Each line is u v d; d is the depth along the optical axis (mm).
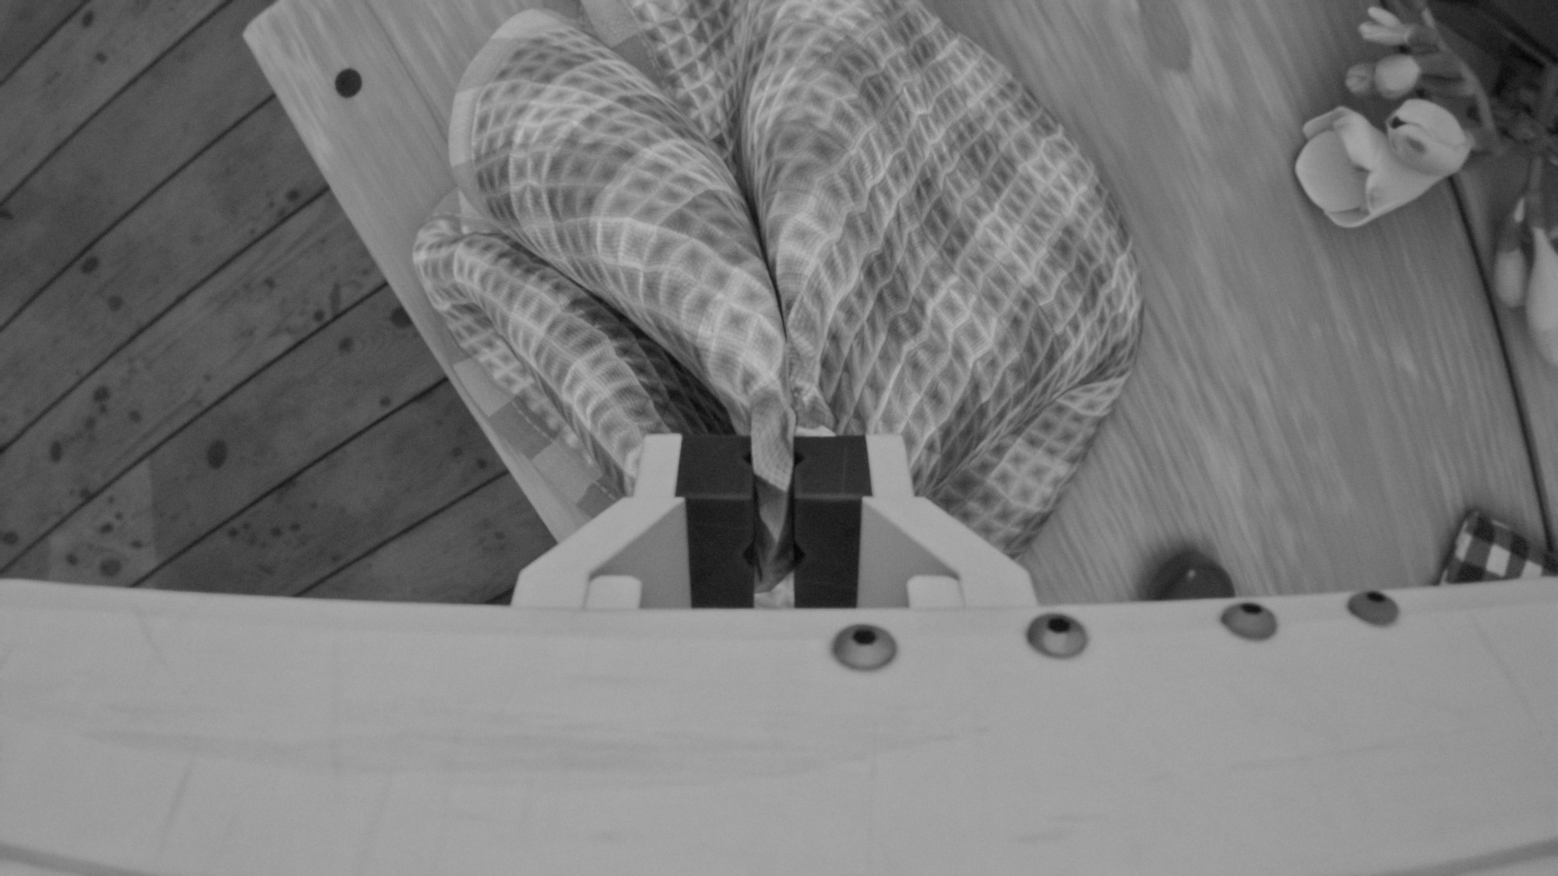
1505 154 298
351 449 1212
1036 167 257
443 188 292
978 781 91
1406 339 316
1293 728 95
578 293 233
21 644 100
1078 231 256
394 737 94
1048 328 234
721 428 224
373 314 1166
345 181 290
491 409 308
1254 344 315
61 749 88
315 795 88
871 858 85
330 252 1143
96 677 97
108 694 95
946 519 137
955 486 310
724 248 178
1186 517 331
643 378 212
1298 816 86
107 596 108
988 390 215
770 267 188
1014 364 222
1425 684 98
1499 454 330
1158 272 307
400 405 1200
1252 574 338
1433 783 88
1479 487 333
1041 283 237
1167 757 93
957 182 236
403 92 283
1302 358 317
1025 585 125
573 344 221
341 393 1192
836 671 102
